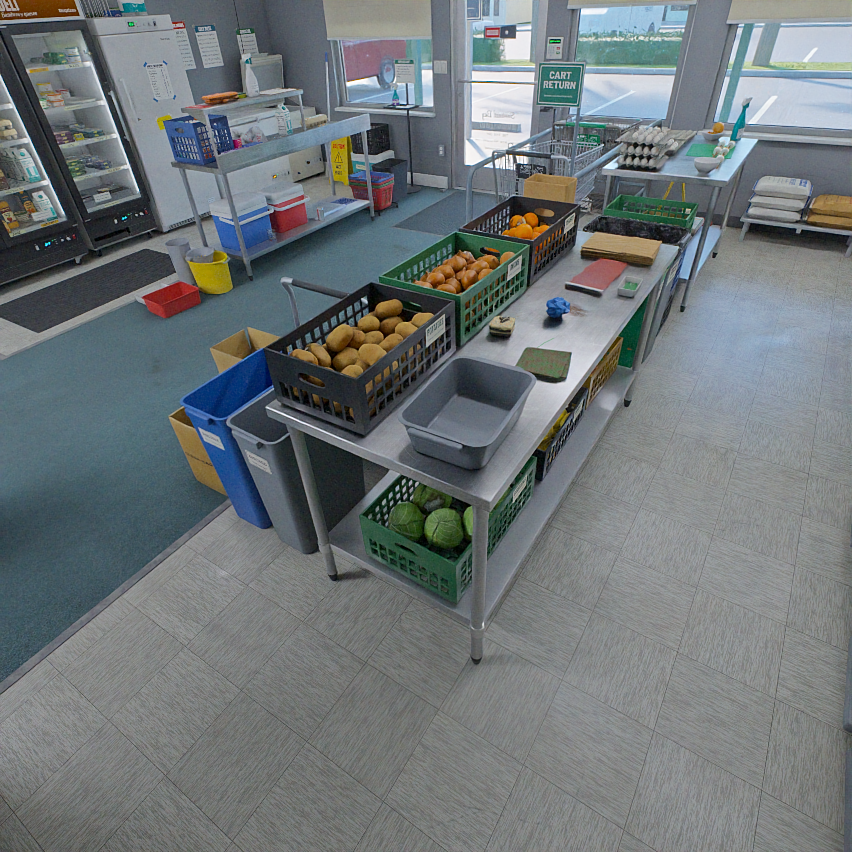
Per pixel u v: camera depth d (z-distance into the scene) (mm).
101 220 4941
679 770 1587
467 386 1588
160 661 1920
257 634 1987
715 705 1725
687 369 3221
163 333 3859
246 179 6087
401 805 1548
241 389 2277
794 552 2169
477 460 1302
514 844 1466
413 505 1942
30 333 3946
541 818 1509
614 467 2594
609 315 1937
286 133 4784
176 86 5081
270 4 6354
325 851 1472
